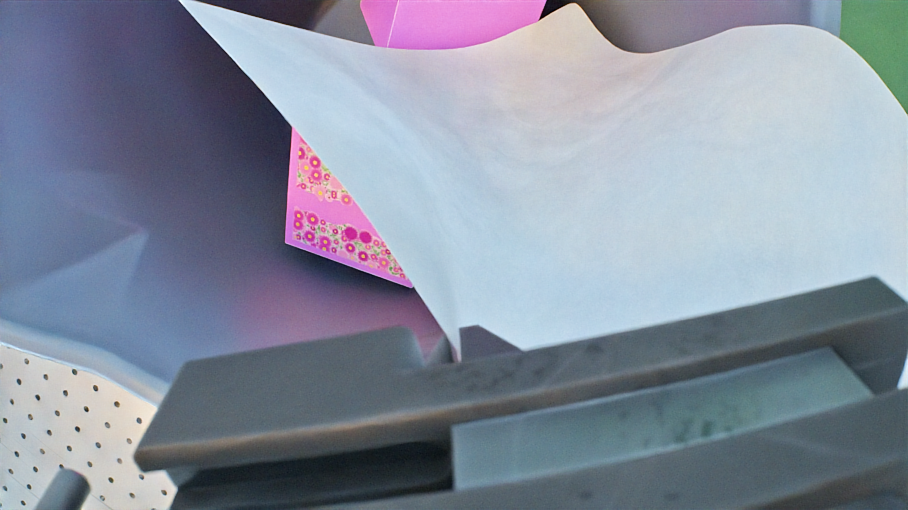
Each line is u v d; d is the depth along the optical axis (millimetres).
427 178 180
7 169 172
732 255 151
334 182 276
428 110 233
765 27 167
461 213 195
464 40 280
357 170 133
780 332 52
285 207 360
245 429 55
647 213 176
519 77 275
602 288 174
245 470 61
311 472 61
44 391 452
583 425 51
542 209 215
